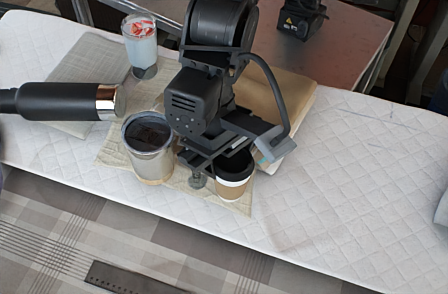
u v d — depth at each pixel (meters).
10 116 0.860
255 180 0.742
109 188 0.753
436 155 0.742
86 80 0.892
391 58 1.806
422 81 1.865
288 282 0.666
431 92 1.883
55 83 0.789
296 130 0.783
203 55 0.521
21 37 0.983
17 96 0.788
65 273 0.698
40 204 0.771
